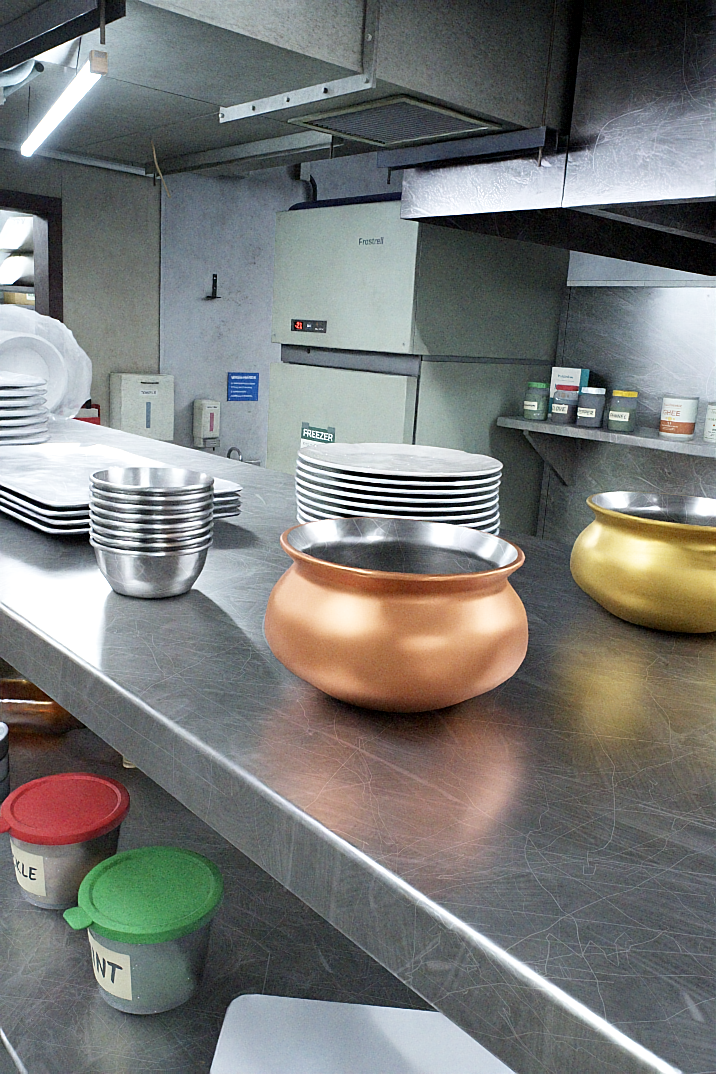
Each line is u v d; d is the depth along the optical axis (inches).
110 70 70.76
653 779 15.19
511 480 129.53
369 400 116.34
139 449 49.90
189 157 123.14
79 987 27.96
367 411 116.85
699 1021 9.72
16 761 41.75
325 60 65.06
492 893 11.74
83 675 18.72
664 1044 9.36
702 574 21.54
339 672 15.87
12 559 26.15
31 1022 26.45
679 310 114.43
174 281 175.97
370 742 15.89
